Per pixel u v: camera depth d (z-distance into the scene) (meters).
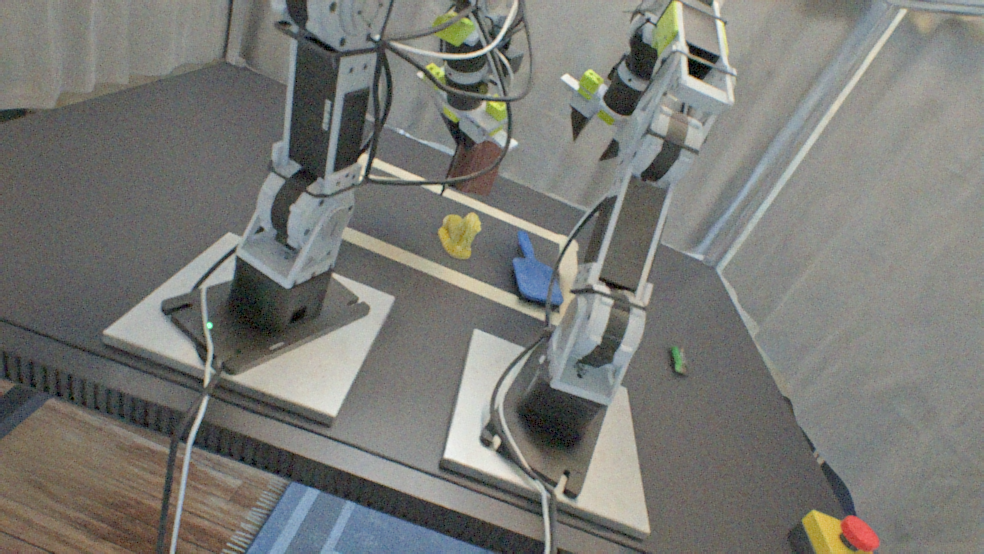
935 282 0.819
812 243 1.174
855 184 1.110
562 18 1.249
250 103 1.195
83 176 0.774
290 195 0.573
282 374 0.599
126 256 0.679
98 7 0.945
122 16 0.981
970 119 0.896
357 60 0.503
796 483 0.822
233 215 0.834
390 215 1.022
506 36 0.714
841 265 1.043
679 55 0.608
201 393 0.536
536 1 1.248
